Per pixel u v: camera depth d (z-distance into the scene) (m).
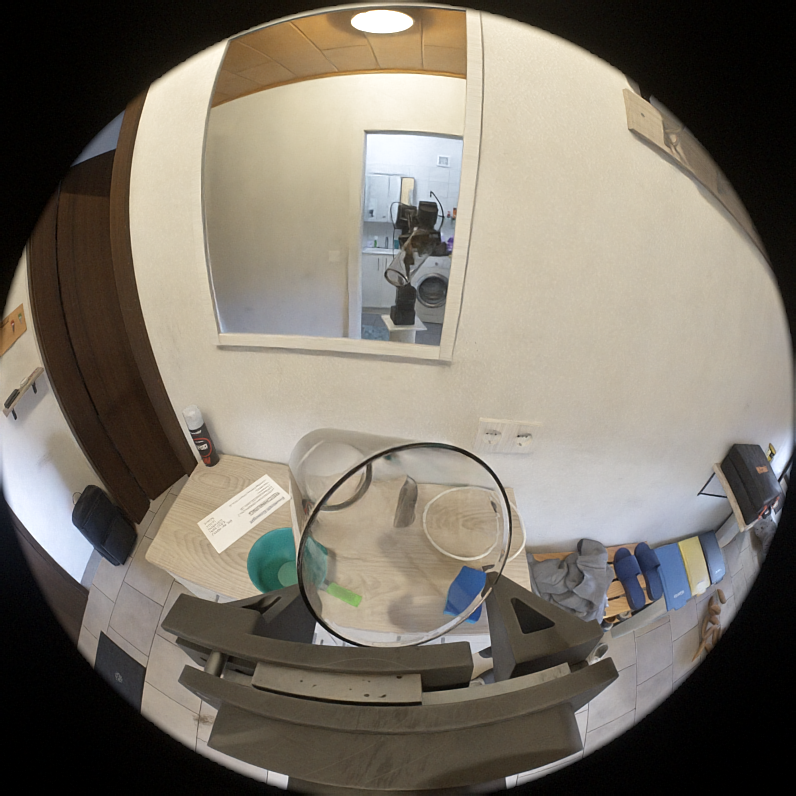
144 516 1.326
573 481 0.690
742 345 0.379
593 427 0.583
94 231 0.652
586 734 0.441
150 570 1.074
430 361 0.531
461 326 0.487
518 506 0.761
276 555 0.504
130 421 1.196
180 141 0.288
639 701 0.467
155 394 0.621
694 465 0.635
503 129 0.290
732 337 0.381
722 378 0.450
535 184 0.335
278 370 0.569
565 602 0.682
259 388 0.599
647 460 0.631
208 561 0.484
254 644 0.054
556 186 0.330
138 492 1.296
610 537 0.871
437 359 0.512
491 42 0.171
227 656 0.054
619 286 0.403
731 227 0.226
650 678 0.570
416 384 0.562
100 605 0.744
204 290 0.460
